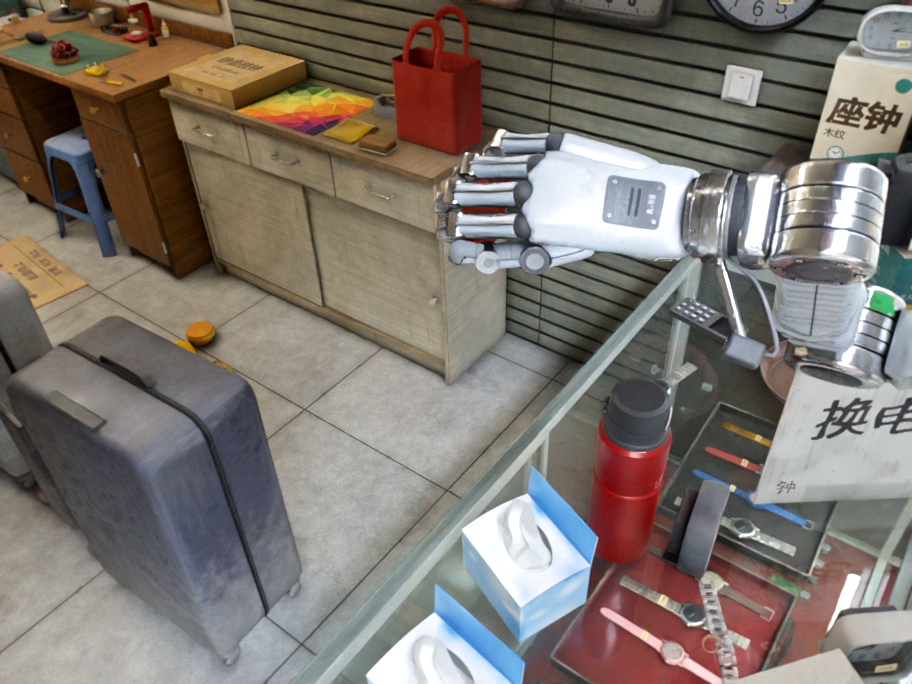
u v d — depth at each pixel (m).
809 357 0.721
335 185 2.391
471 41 2.243
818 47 1.691
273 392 2.620
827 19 1.651
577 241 0.537
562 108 2.175
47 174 3.435
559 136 0.545
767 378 1.164
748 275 0.530
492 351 2.757
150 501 1.432
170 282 3.166
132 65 2.895
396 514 2.199
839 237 0.470
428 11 2.280
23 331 2.090
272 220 2.748
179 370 1.565
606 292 2.435
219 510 1.579
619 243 0.534
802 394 0.860
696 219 0.513
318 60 2.674
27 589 2.038
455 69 2.205
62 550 2.133
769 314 0.527
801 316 0.631
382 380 2.652
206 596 1.644
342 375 2.678
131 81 2.760
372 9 2.406
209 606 1.666
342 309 2.798
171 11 3.132
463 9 2.202
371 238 2.474
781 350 1.201
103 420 1.451
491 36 2.192
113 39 3.154
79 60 2.954
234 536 1.652
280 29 2.708
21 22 3.392
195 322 2.843
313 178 2.441
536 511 0.898
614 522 0.877
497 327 2.751
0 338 2.043
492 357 2.731
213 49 3.013
